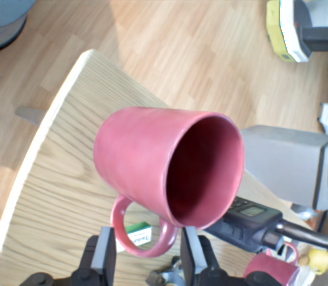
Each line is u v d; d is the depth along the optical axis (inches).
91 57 7.76
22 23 25.31
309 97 97.83
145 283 10.95
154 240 10.86
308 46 64.11
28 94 31.18
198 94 52.46
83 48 35.25
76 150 7.99
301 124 94.22
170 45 45.74
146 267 10.82
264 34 66.99
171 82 47.34
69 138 7.76
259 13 64.24
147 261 10.79
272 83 72.95
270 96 72.97
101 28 36.42
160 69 45.21
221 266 15.13
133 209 9.86
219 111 57.70
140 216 10.14
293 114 87.01
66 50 33.59
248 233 7.91
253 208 9.58
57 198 7.75
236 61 59.43
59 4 31.08
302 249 29.21
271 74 71.94
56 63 33.02
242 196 15.05
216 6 52.19
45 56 31.71
